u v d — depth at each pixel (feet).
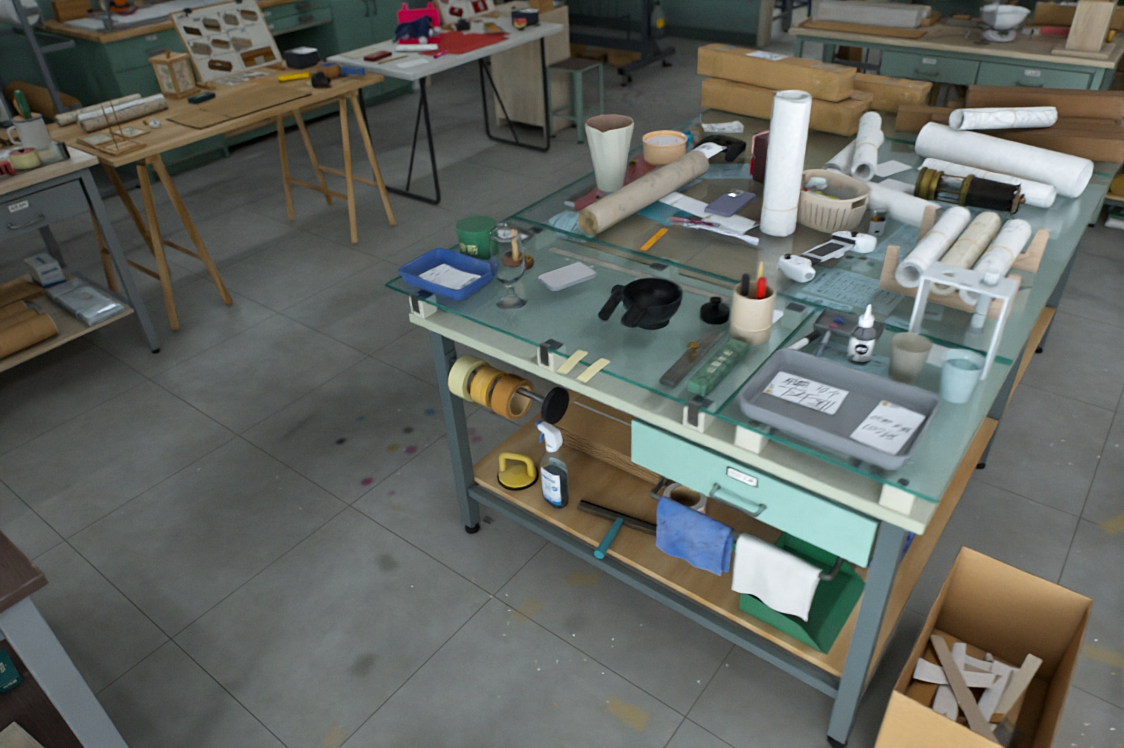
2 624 4.223
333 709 6.226
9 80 15.621
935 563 7.147
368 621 6.900
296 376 10.040
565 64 16.278
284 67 12.665
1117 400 8.927
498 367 10.006
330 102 18.596
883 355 5.197
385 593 7.143
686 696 6.184
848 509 4.662
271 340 10.776
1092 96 7.960
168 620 7.003
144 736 6.109
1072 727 5.843
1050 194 6.792
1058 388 9.153
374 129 18.060
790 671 5.726
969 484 7.945
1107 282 11.059
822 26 13.685
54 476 8.662
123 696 6.402
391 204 14.451
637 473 7.253
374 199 14.680
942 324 5.471
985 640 6.329
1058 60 11.599
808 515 4.851
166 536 7.845
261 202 14.802
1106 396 8.994
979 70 12.362
